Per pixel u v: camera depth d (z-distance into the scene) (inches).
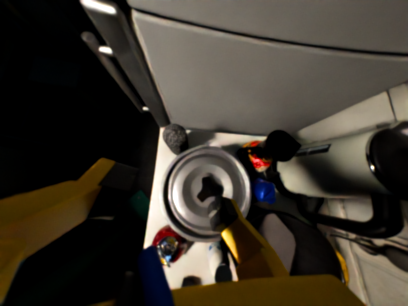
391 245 11.39
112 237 30.15
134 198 43.05
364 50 8.53
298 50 8.35
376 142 7.97
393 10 6.85
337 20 7.02
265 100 13.06
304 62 9.10
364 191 8.73
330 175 9.80
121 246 39.94
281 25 7.12
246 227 2.84
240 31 7.37
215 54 8.61
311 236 9.67
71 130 45.23
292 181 13.02
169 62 9.31
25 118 35.84
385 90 11.87
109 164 2.00
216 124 18.75
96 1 6.81
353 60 9.08
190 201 9.80
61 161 42.89
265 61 9.02
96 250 25.27
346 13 6.80
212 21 6.98
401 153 7.72
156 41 8.04
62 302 36.54
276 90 11.67
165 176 9.77
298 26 7.18
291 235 11.44
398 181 7.46
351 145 8.95
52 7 27.60
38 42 34.73
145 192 44.36
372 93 12.15
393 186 7.52
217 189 9.94
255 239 2.71
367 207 13.14
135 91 50.17
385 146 7.83
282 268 2.42
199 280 12.45
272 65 9.30
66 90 37.43
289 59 8.88
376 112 13.16
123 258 39.44
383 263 12.07
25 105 40.47
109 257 39.46
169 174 10.22
